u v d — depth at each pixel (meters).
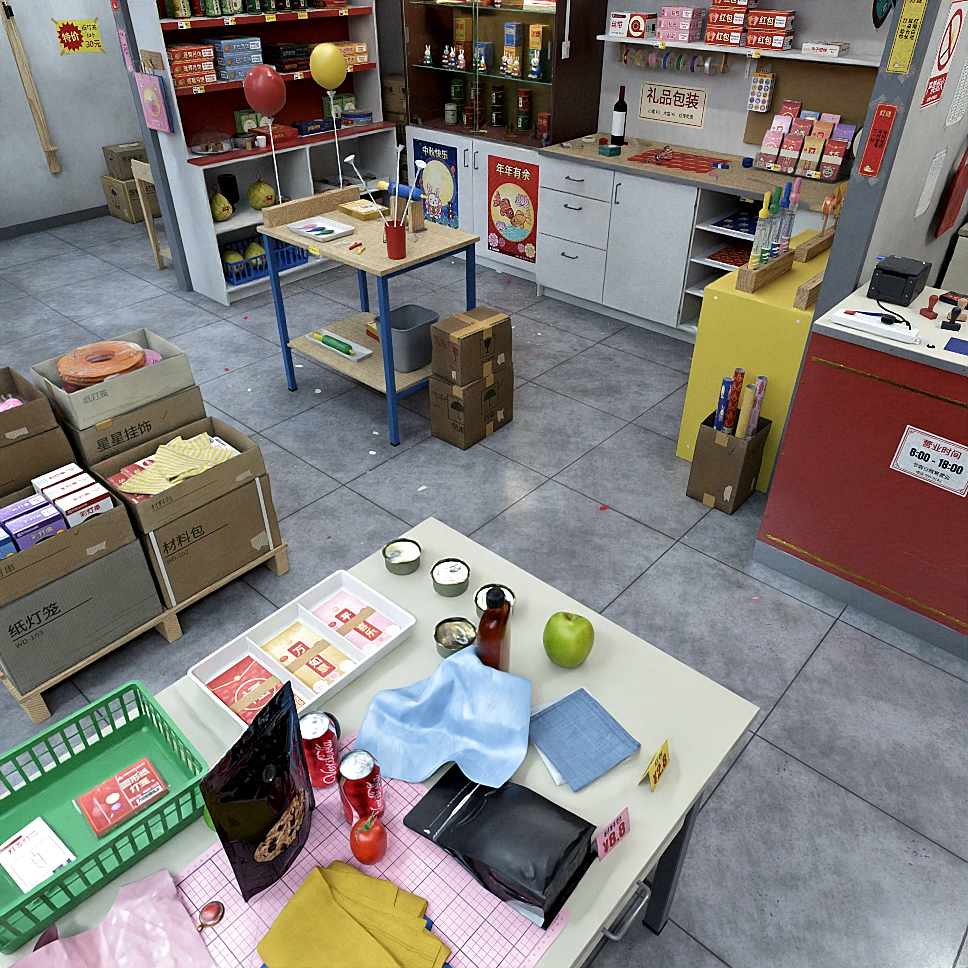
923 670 2.366
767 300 2.782
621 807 1.171
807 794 2.025
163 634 2.454
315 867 1.037
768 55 3.659
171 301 4.688
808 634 2.485
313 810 1.163
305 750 1.131
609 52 4.390
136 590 2.280
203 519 2.362
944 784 2.050
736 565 2.755
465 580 1.532
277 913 1.041
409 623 1.425
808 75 3.751
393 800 1.177
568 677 1.374
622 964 1.690
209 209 4.302
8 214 5.577
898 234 2.676
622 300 4.349
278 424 3.528
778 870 1.860
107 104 5.782
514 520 2.960
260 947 0.963
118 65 5.734
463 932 1.022
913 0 2.078
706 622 2.527
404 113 5.148
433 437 3.442
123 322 4.436
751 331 2.841
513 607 1.516
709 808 1.991
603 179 4.092
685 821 1.476
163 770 1.217
